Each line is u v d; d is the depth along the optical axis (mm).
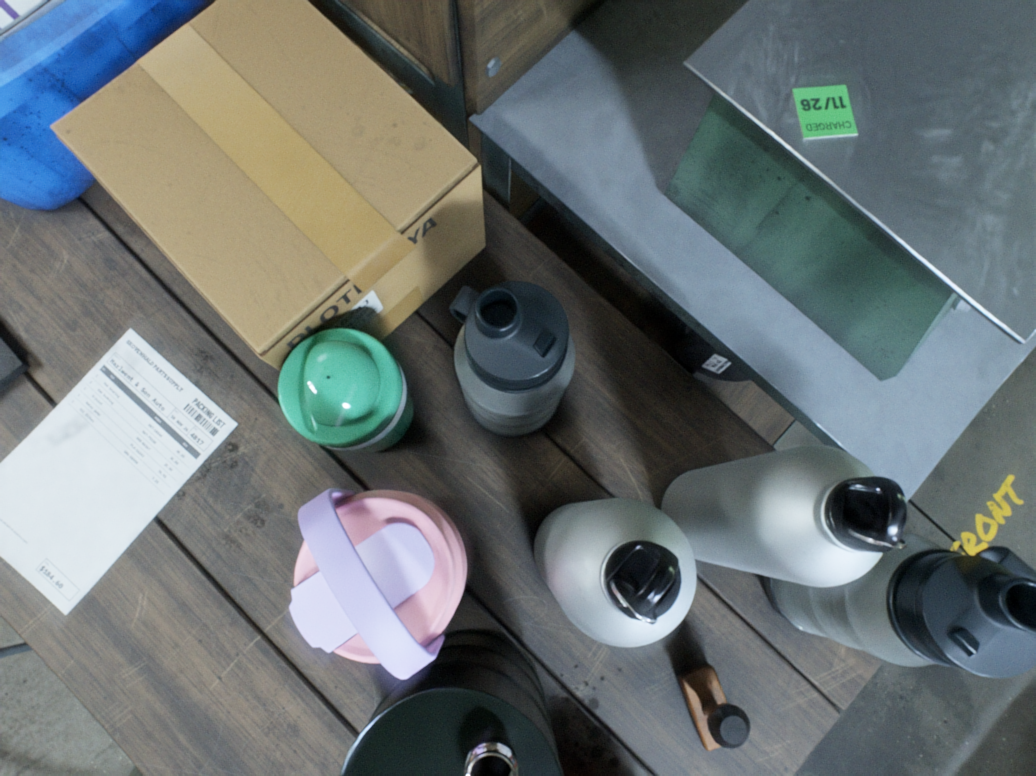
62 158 560
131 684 528
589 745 523
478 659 437
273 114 460
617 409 575
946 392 540
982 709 1337
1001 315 361
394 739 355
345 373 428
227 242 443
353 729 527
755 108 384
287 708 526
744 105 384
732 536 392
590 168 575
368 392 434
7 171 534
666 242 563
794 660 537
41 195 576
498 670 419
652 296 974
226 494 558
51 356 580
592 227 565
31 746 1309
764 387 580
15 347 581
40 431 566
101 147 456
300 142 456
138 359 579
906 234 370
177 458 563
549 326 374
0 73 464
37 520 551
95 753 1305
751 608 544
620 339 588
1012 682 1348
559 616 542
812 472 342
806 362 544
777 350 545
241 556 549
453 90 582
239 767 517
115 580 544
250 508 556
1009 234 370
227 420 569
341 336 456
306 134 459
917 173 377
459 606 543
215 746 520
